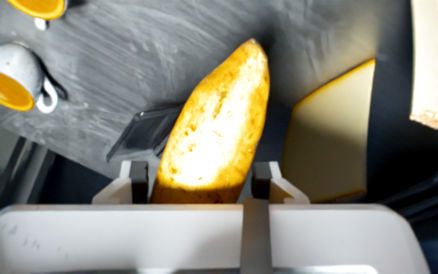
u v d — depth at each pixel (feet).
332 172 1.264
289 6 1.263
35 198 6.915
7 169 5.302
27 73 1.621
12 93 1.670
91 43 1.590
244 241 0.614
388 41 1.275
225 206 0.715
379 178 1.807
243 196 2.203
